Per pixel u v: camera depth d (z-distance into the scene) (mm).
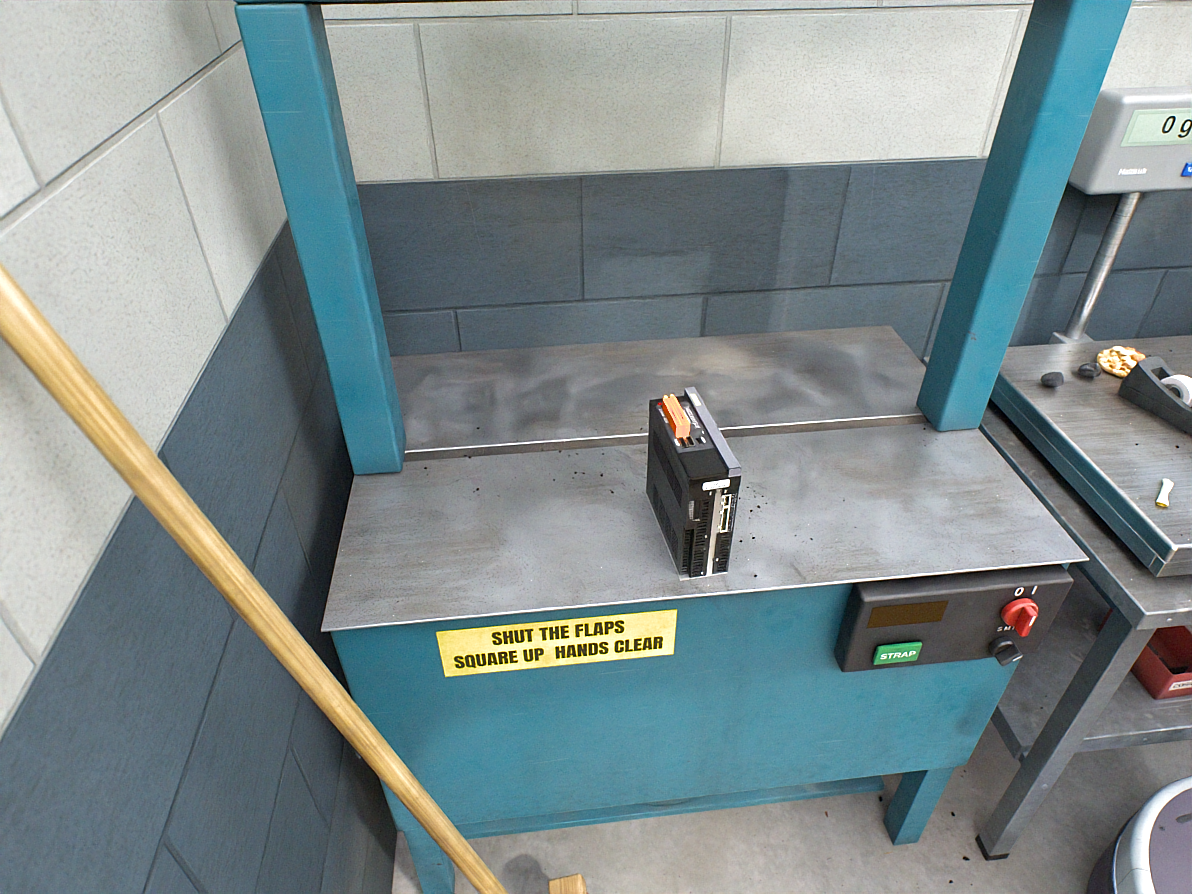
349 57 1104
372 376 1022
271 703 894
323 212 885
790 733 1187
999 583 978
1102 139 1227
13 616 471
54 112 552
